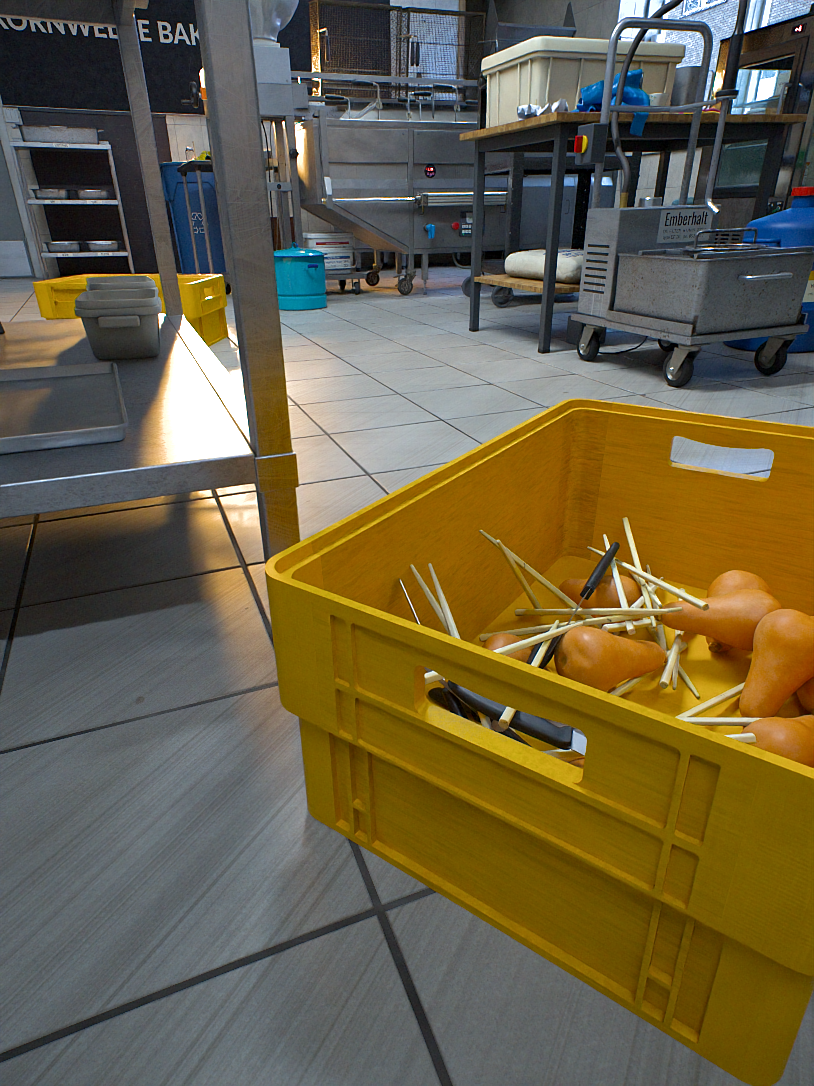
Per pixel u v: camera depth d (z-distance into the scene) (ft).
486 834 1.566
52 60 16.591
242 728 2.291
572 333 8.538
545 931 1.580
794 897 1.106
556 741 1.736
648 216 6.843
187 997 1.521
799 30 10.561
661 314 6.423
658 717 1.134
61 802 2.023
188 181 16.340
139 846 1.876
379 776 1.722
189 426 2.729
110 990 1.539
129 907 1.716
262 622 2.879
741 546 2.823
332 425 5.528
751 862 1.127
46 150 16.752
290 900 1.721
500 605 2.800
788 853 1.082
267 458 2.423
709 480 2.803
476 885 1.664
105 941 1.640
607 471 3.038
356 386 6.750
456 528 2.336
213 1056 1.417
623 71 6.871
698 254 5.888
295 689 1.700
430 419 5.642
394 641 1.444
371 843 1.824
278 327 2.266
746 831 1.110
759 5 15.050
